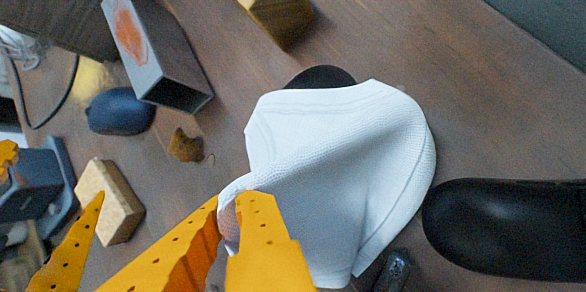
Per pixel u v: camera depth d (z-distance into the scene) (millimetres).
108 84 366
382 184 176
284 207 134
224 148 263
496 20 167
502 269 133
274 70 242
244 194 106
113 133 344
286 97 187
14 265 1840
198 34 290
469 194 146
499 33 166
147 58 220
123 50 237
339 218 165
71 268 124
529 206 126
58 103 419
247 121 252
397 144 155
